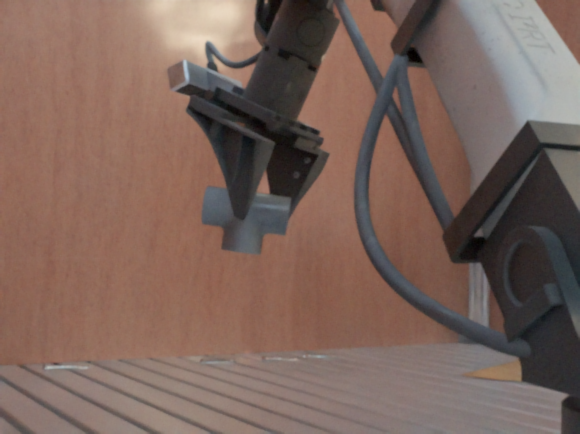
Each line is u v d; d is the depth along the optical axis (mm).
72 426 664
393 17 432
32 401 771
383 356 1236
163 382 913
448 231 330
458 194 1508
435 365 1143
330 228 1328
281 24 692
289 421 712
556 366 254
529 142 286
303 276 1292
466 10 364
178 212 1166
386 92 397
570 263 262
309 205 1304
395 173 1417
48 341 1049
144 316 1129
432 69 394
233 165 694
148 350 1130
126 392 843
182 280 1165
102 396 810
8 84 1031
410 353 1289
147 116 1143
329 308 1320
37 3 1057
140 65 1140
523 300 278
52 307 1053
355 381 965
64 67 1075
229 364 1087
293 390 884
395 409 786
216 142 701
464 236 318
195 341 1174
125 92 1125
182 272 1166
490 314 1502
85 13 1095
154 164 1147
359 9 1383
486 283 1502
